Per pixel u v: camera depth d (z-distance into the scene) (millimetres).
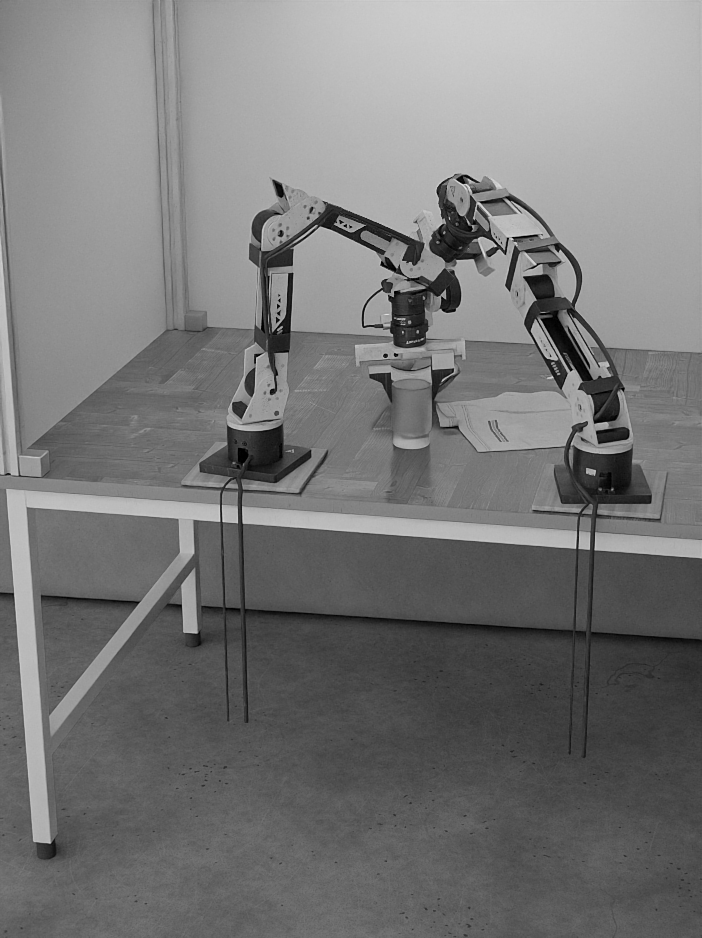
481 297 3700
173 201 3732
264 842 3292
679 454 3062
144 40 3569
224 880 3175
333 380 3479
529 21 3495
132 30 3497
